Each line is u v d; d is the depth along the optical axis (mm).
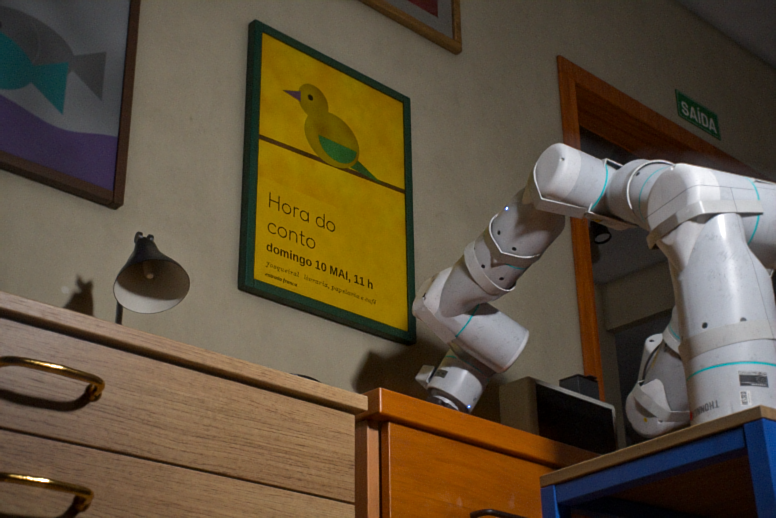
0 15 2235
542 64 3487
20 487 1310
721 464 1494
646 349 2501
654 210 1728
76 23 2348
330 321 2574
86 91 2310
